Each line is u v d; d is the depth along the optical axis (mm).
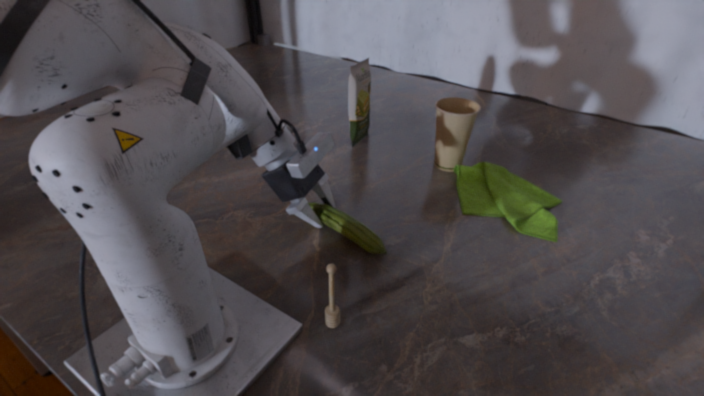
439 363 507
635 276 630
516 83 1208
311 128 1028
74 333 536
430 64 1332
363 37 1400
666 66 977
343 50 1491
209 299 456
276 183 666
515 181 837
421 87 1264
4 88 295
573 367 505
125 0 365
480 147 958
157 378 464
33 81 304
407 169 875
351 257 657
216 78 483
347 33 1447
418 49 1316
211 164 883
